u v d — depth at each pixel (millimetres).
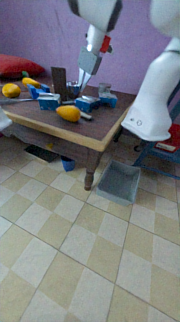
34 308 423
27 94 662
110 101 609
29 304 429
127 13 629
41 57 978
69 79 1018
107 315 427
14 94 582
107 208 720
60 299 444
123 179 895
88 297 454
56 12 740
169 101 787
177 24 245
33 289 456
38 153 1015
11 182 788
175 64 311
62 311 425
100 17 351
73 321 411
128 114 463
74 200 737
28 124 456
